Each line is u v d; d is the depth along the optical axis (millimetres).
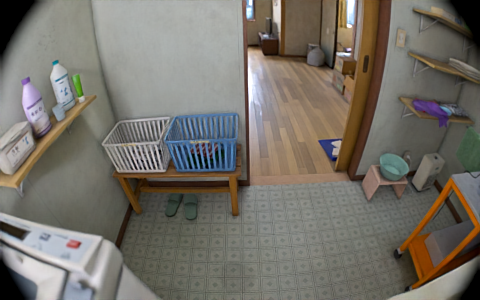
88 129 1089
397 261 1152
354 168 1717
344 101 3017
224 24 1068
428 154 1498
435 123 1420
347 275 1146
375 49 1209
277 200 1663
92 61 1055
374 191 1518
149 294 469
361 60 1281
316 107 2844
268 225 1491
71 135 935
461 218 1223
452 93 1233
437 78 1178
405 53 1104
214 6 1001
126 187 1391
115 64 1166
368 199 1589
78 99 873
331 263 1227
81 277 285
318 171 1893
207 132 1454
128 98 1315
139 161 1266
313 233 1417
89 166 1098
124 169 1354
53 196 776
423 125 1438
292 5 4203
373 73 1298
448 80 1171
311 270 1205
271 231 1452
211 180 1755
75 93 942
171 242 1388
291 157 2051
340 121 2559
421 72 1170
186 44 1130
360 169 1712
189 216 1545
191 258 1298
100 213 1170
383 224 1408
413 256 977
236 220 1532
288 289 1120
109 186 1308
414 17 934
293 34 4649
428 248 954
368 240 1323
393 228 1366
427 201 1512
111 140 1354
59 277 259
